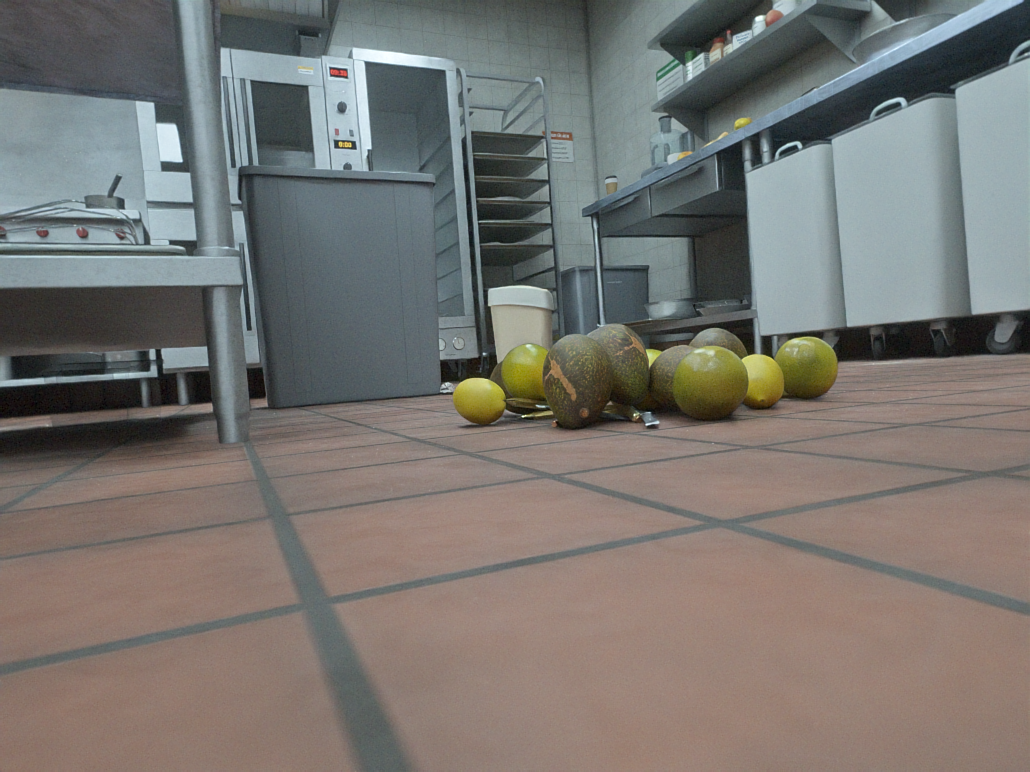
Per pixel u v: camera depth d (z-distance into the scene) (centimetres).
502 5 474.1
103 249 82.2
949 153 188.0
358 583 22.4
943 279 188.8
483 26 468.8
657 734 12.2
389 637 17.6
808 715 12.5
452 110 377.5
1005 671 13.8
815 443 46.3
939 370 129.0
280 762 12.3
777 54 325.9
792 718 12.5
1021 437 42.9
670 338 436.6
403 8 447.4
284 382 183.3
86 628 20.3
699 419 67.0
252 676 15.9
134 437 107.2
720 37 355.5
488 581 21.5
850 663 14.4
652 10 428.3
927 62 208.3
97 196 323.9
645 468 40.9
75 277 75.5
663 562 22.2
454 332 378.0
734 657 15.0
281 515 34.9
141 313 103.2
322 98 335.7
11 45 160.4
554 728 12.7
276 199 181.1
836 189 215.3
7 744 13.9
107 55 166.9
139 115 305.7
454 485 39.9
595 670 14.8
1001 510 25.9
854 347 310.9
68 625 20.7
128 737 13.7
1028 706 12.5
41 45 160.9
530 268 482.7
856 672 14.0
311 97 333.7
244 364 83.6
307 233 184.4
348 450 63.8
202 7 81.1
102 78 178.6
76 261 75.5
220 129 82.3
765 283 243.9
